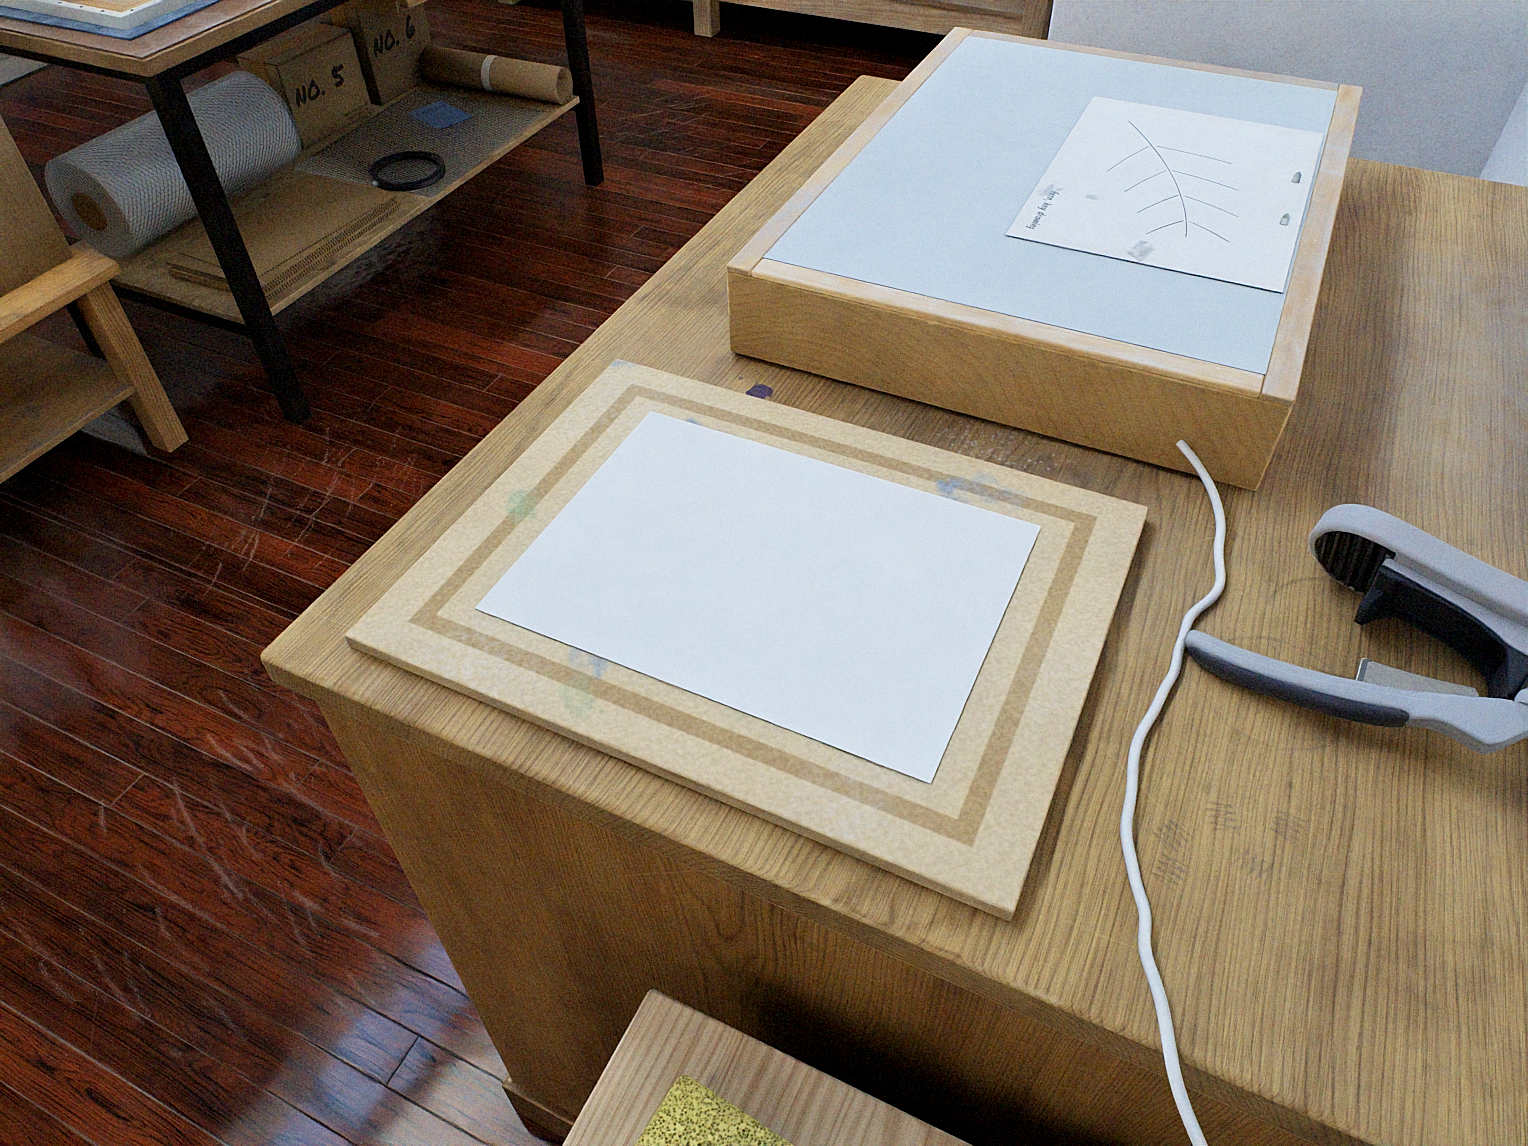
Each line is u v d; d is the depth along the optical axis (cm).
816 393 84.8
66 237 280.4
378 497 206.4
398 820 78.8
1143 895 53.8
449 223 282.7
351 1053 133.3
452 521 75.0
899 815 56.6
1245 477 74.7
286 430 221.5
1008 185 90.9
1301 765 59.8
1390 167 110.4
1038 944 52.8
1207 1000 50.7
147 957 142.4
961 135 97.9
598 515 73.2
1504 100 145.4
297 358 239.8
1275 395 69.8
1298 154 93.8
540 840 68.9
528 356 238.9
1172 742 61.0
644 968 76.4
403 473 211.3
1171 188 89.7
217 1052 133.6
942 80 106.8
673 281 97.0
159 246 226.7
